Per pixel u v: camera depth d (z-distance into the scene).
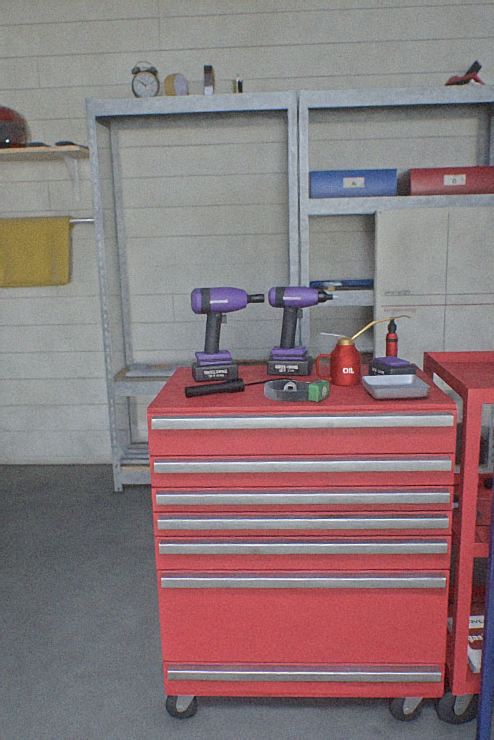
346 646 1.487
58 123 3.082
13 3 2.974
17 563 2.415
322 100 2.637
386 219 2.700
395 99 2.623
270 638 1.492
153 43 2.984
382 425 1.339
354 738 1.534
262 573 1.451
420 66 2.952
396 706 1.570
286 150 3.060
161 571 1.468
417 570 1.438
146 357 3.314
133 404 3.363
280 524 1.398
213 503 1.395
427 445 1.373
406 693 1.528
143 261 3.207
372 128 3.020
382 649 1.485
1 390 3.390
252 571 1.457
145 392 2.945
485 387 1.463
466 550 1.410
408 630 1.471
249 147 3.065
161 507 1.433
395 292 2.764
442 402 1.384
